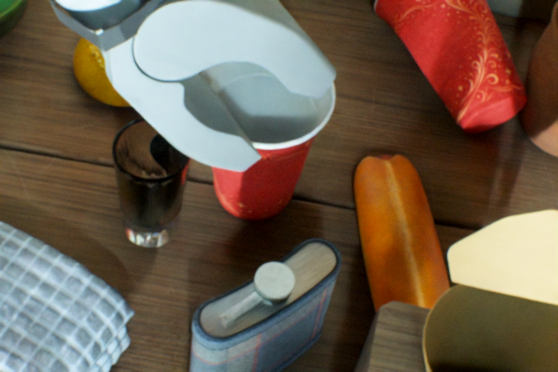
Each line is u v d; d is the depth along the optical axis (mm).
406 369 652
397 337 661
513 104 841
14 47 870
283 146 713
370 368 650
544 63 805
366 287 795
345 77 882
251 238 806
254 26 593
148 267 788
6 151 824
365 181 804
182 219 809
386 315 667
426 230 783
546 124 833
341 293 791
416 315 669
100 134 838
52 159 824
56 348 681
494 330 648
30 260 706
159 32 574
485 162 854
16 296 693
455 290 618
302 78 630
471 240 582
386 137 857
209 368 692
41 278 701
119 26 561
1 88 851
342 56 891
